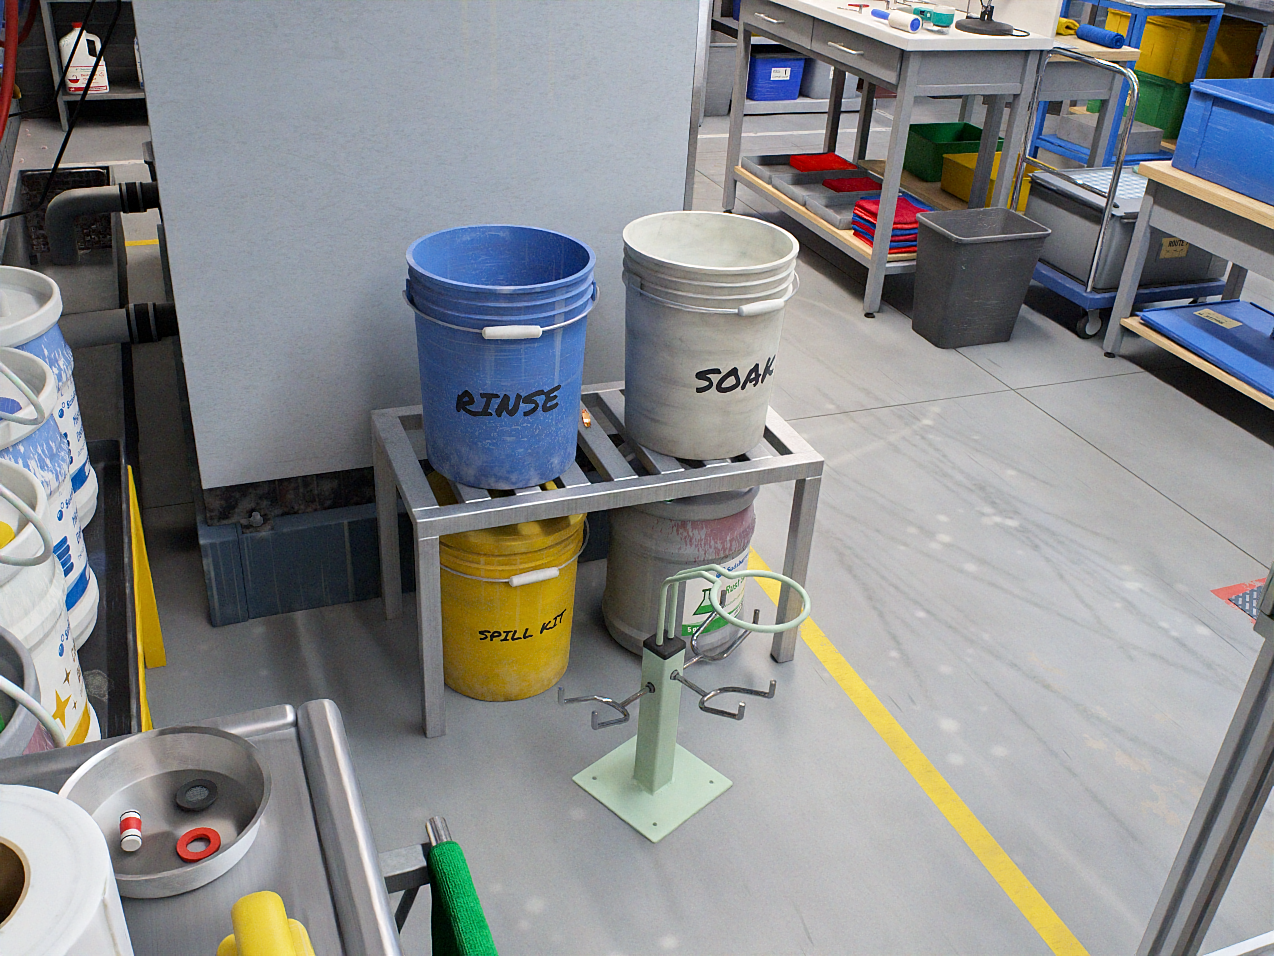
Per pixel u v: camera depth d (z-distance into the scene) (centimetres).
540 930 177.6
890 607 254.6
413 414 219.8
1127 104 571.6
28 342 165.4
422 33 199.7
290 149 201.0
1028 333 393.8
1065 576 269.0
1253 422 345.2
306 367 221.2
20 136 525.1
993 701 229.6
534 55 208.5
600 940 176.7
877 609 253.7
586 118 217.7
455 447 195.3
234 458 224.8
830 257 447.3
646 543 219.7
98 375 315.5
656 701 192.8
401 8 196.5
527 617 211.7
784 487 296.2
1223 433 337.6
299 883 72.2
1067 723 225.3
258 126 197.2
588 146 220.6
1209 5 493.6
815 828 198.6
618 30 211.9
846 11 386.4
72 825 61.5
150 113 190.1
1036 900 187.9
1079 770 214.3
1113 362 377.1
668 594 224.0
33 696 98.2
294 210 206.2
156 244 417.5
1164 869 195.0
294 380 221.6
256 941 58.7
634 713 220.7
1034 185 403.2
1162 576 271.3
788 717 222.2
